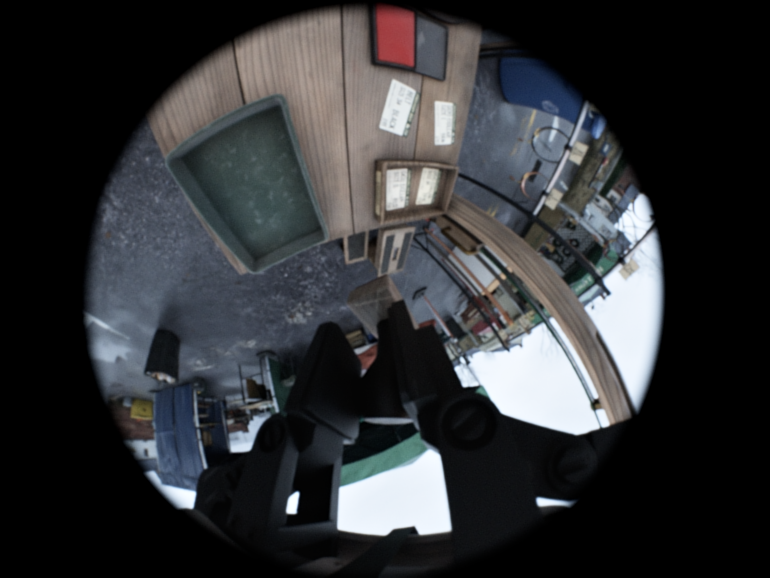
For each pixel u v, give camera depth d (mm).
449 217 420
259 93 72
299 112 117
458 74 97
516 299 639
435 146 227
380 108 146
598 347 99
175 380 759
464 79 105
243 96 67
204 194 126
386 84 113
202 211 123
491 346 5156
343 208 277
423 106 153
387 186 268
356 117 150
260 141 123
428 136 206
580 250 2544
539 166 1271
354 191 258
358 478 1138
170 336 817
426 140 213
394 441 2771
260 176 161
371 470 1215
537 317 3095
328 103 120
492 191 544
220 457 1844
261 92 72
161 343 691
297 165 176
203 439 1731
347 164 211
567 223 2068
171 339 824
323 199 245
